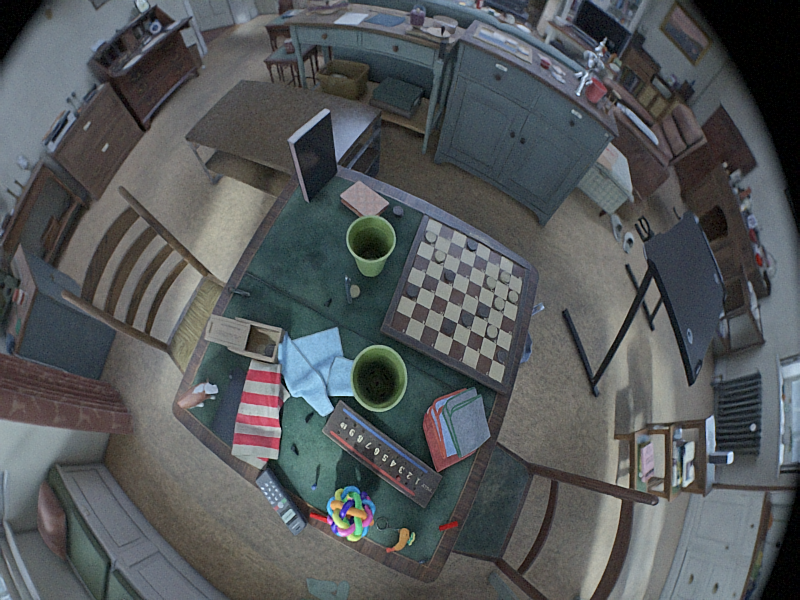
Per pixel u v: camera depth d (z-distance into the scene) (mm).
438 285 674
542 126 1000
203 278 1009
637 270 1516
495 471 835
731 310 1135
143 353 1400
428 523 576
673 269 692
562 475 692
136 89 1468
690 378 592
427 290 671
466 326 652
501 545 792
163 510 1216
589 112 756
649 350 1384
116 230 583
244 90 1280
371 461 589
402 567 556
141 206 616
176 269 875
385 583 1165
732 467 835
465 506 582
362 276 690
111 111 1357
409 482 579
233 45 2200
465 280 677
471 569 1169
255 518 1229
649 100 1902
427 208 733
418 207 733
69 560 712
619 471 1230
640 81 1837
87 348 1199
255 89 1275
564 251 1521
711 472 632
